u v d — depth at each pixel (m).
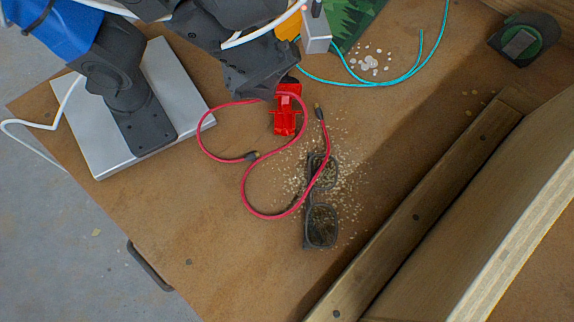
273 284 0.481
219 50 0.365
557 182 0.278
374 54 0.631
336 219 0.489
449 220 0.436
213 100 0.590
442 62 0.627
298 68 0.618
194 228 0.508
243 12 0.320
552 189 0.275
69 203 1.416
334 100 0.594
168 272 0.485
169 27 0.358
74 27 0.399
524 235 0.262
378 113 0.586
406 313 0.313
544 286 0.489
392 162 0.553
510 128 0.536
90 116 0.555
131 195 0.525
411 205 0.488
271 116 0.580
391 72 0.617
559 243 0.511
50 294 1.290
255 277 0.484
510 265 0.253
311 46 0.381
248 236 0.505
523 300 0.481
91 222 1.389
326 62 0.623
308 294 0.477
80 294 1.291
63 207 1.410
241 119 0.577
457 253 0.320
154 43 0.611
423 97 0.599
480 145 0.524
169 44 0.631
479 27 0.657
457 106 0.593
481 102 0.597
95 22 0.418
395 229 0.475
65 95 0.524
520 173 0.347
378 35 0.647
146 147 0.526
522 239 0.260
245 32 0.387
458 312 0.241
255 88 0.468
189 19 0.341
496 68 0.623
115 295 1.291
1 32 1.722
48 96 0.586
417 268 0.392
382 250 0.464
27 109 0.576
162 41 0.613
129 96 0.512
